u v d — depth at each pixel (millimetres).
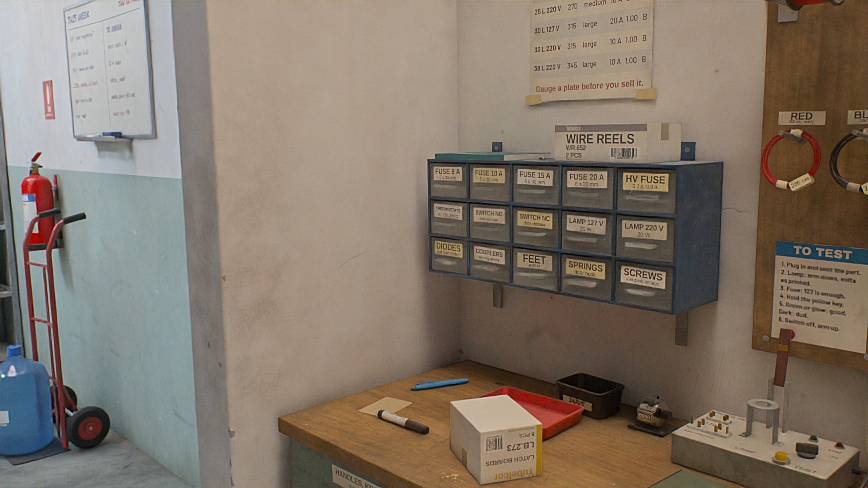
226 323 1481
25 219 3959
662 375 1529
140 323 3436
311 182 1586
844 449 1222
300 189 1569
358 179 1670
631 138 1359
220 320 1487
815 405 1318
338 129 1620
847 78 1203
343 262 1663
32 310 3770
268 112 1500
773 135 1296
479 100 1804
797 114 1263
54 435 3791
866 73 1183
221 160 1441
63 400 3575
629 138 1362
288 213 1554
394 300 1777
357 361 1718
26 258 3729
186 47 1466
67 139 3859
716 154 1397
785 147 1283
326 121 1597
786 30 1262
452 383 1720
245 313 1508
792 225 1289
